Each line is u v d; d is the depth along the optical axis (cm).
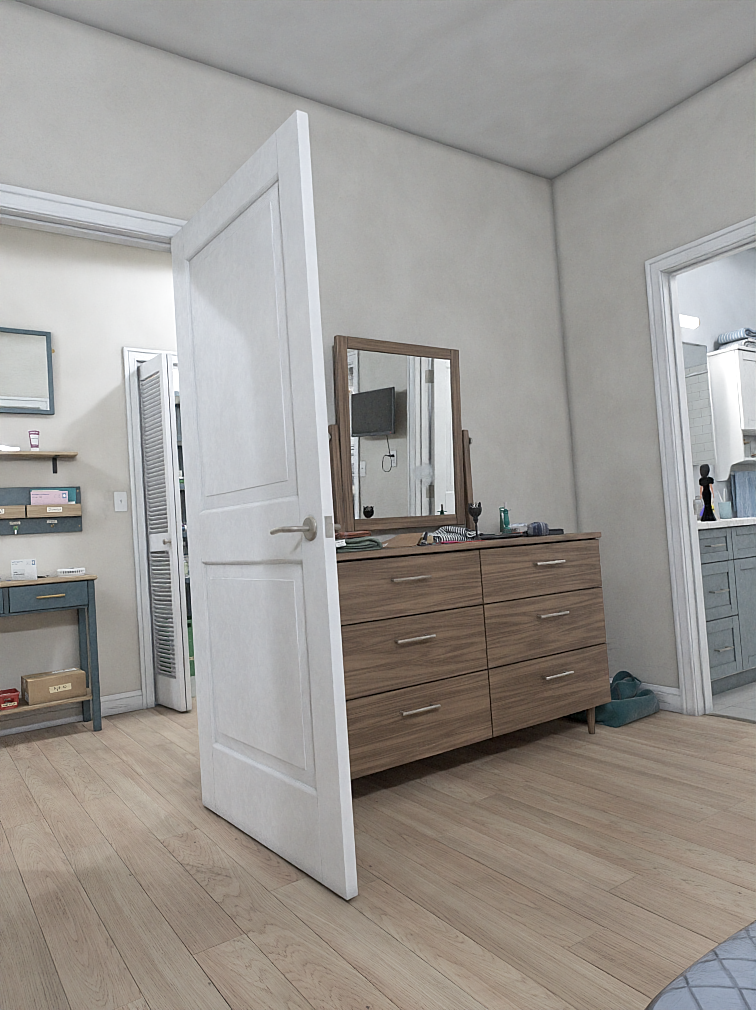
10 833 232.9
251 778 213.7
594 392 355.7
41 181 230.3
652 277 325.0
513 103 303.7
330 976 145.8
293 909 173.1
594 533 297.3
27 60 230.5
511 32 259.8
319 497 178.1
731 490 453.5
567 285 367.6
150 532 412.2
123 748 324.3
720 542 346.6
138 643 403.6
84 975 151.8
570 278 365.8
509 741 296.0
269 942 159.6
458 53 269.4
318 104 293.8
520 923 160.5
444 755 283.6
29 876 200.6
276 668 199.5
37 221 232.3
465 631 254.7
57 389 388.5
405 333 311.5
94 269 404.2
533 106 306.9
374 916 167.5
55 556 382.1
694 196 307.9
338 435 278.5
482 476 331.6
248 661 213.4
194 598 244.8
